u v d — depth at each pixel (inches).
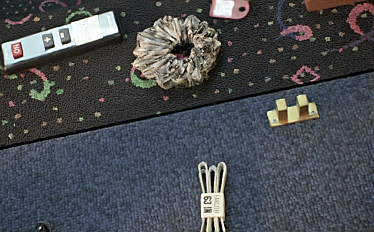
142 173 37.42
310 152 36.86
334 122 37.55
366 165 36.13
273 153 37.08
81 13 43.24
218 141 37.81
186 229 35.59
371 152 36.45
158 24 41.41
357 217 34.84
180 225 35.73
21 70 41.30
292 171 36.45
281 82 39.15
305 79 39.06
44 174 38.08
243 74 39.70
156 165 37.55
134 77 40.47
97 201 36.93
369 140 36.80
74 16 43.19
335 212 35.10
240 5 41.93
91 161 38.13
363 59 39.25
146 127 38.76
